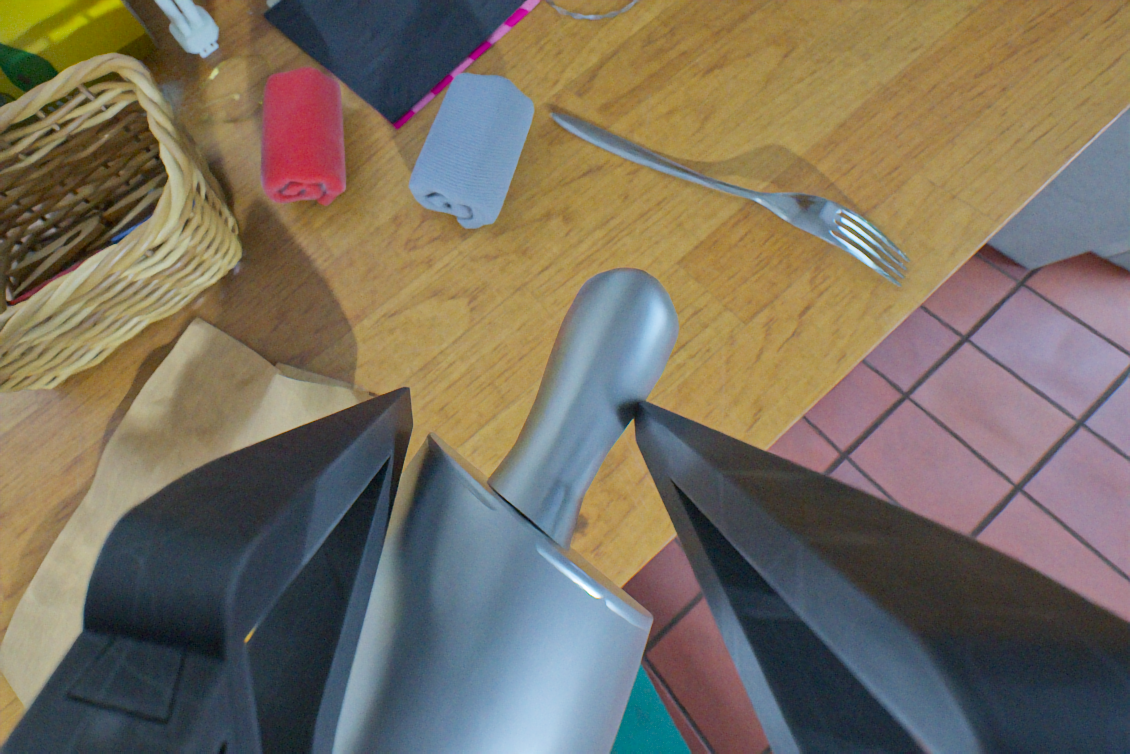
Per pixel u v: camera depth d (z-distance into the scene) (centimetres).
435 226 34.7
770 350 27.3
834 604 5.6
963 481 85.2
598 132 35.1
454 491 10.6
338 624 8.5
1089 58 30.8
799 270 28.8
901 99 32.1
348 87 41.7
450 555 9.9
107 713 5.3
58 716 5.4
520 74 39.1
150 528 6.6
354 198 37.0
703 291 29.3
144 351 34.9
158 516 6.8
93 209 41.3
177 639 5.8
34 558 30.2
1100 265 94.9
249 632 6.1
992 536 81.5
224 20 49.4
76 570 28.9
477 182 30.3
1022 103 30.4
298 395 26.1
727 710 78.7
